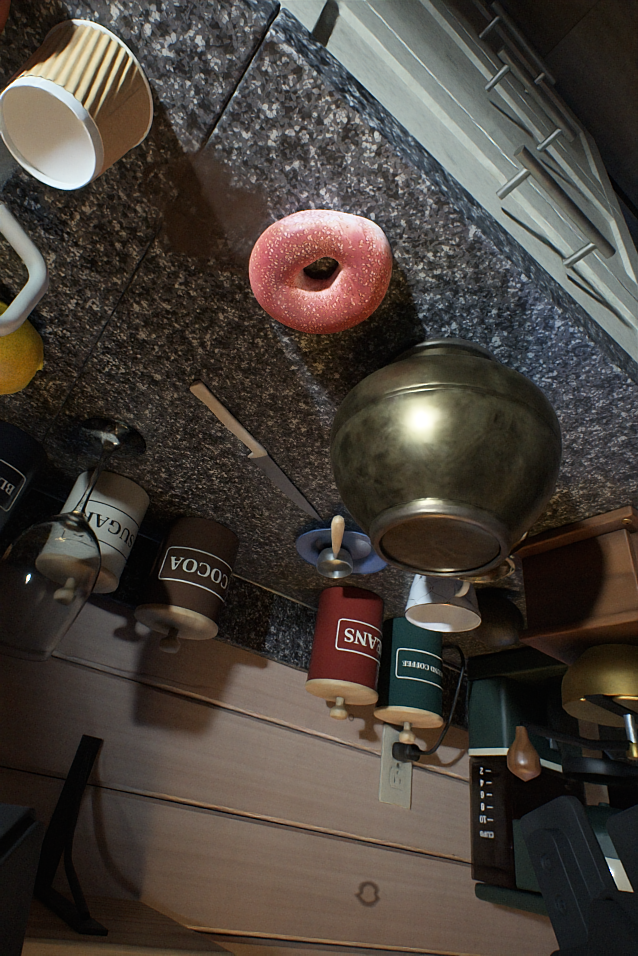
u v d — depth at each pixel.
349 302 0.344
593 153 0.876
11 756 0.581
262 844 0.703
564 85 0.987
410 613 0.651
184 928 0.498
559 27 0.920
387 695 0.789
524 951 0.891
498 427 0.306
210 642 0.771
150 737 0.672
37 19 0.265
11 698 0.601
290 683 0.823
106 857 0.596
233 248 0.354
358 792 0.820
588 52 0.942
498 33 0.821
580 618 0.518
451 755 0.964
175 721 0.698
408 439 0.312
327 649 0.735
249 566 0.785
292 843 0.728
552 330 0.366
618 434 0.437
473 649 0.921
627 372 0.389
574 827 0.192
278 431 0.508
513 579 0.681
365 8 0.423
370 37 0.409
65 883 0.566
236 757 0.728
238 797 0.708
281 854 0.713
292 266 0.329
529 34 0.935
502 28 0.825
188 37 0.261
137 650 0.705
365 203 0.314
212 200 0.327
